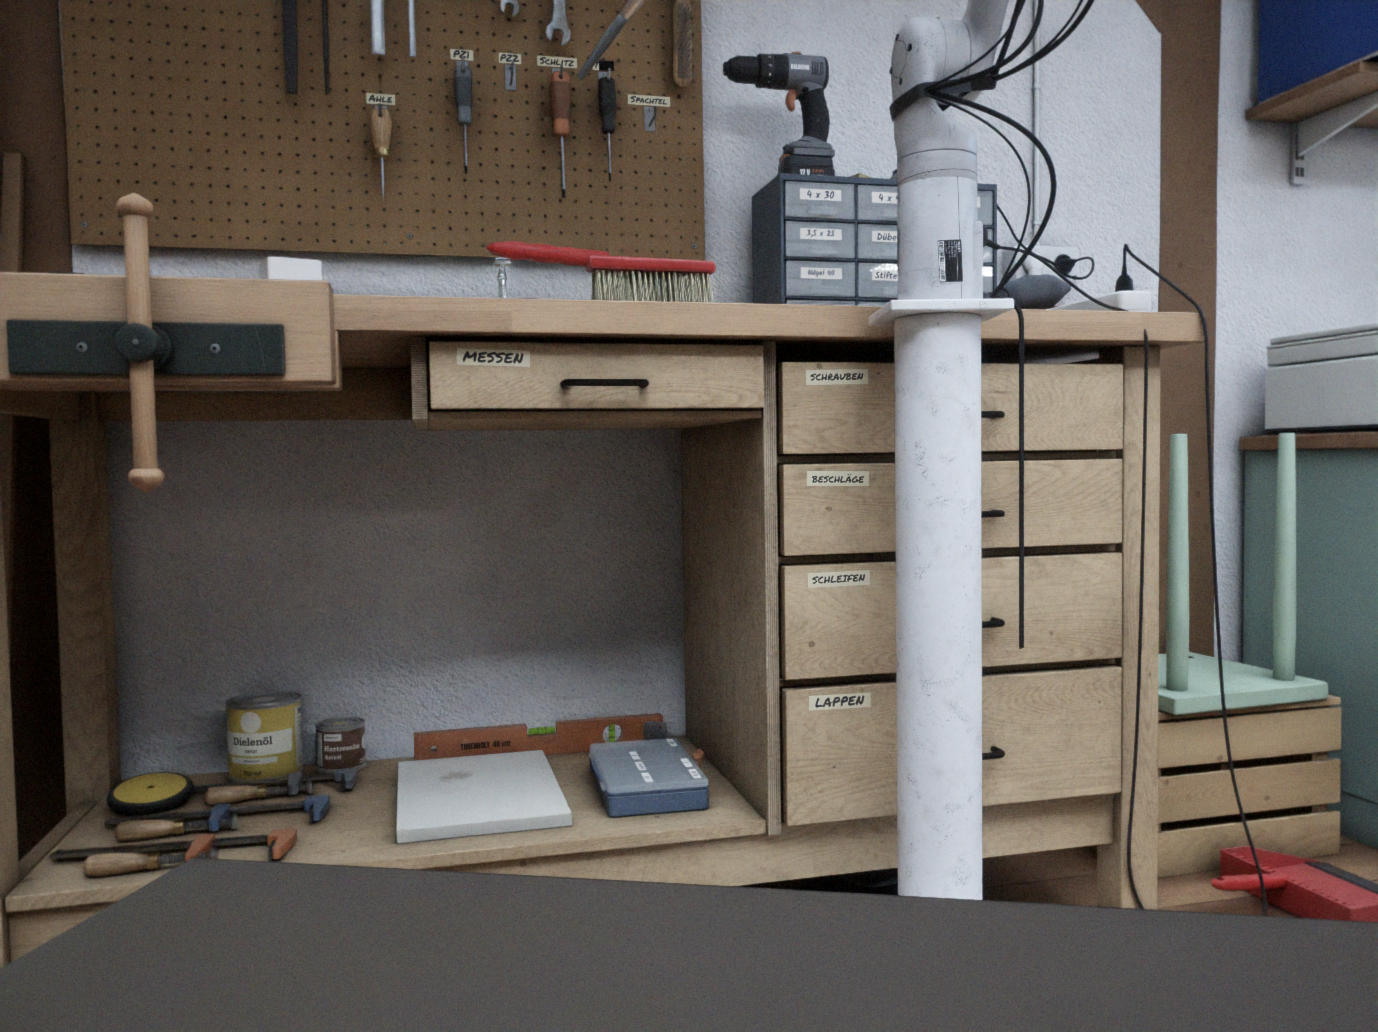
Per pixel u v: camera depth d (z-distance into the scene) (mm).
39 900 1204
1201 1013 316
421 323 1226
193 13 1640
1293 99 2006
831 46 1913
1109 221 2063
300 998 333
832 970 345
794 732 1390
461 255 1751
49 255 1628
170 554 1689
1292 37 2014
